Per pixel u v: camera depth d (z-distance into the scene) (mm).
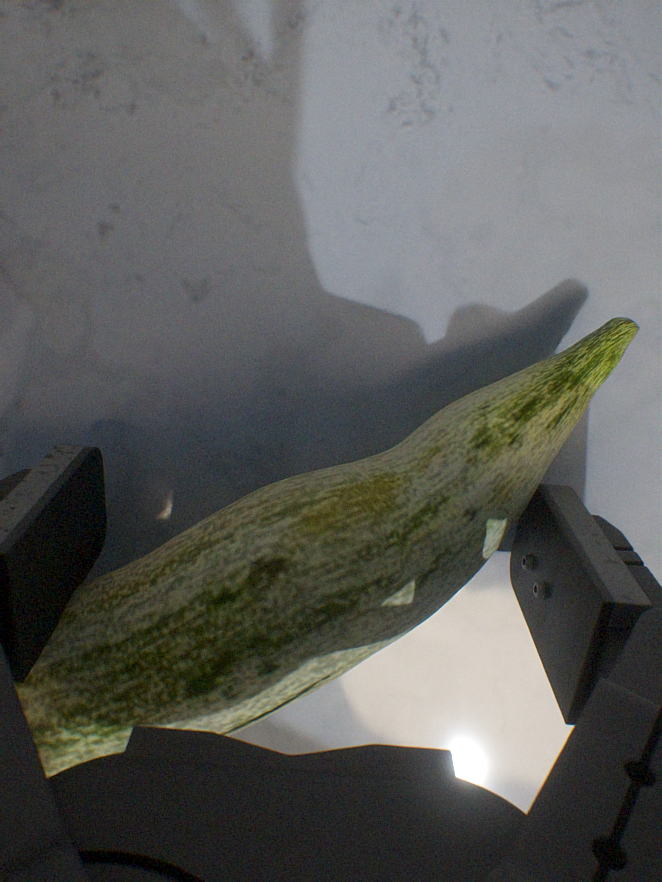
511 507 108
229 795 57
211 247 128
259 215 127
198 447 131
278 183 127
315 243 128
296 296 129
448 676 136
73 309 128
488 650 135
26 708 100
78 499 111
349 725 136
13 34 124
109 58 124
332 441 131
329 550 100
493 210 128
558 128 127
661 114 127
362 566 100
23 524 92
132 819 54
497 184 127
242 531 104
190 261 128
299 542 100
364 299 129
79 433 130
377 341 130
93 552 121
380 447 131
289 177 127
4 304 128
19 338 128
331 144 126
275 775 59
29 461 130
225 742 63
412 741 137
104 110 125
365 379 130
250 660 99
